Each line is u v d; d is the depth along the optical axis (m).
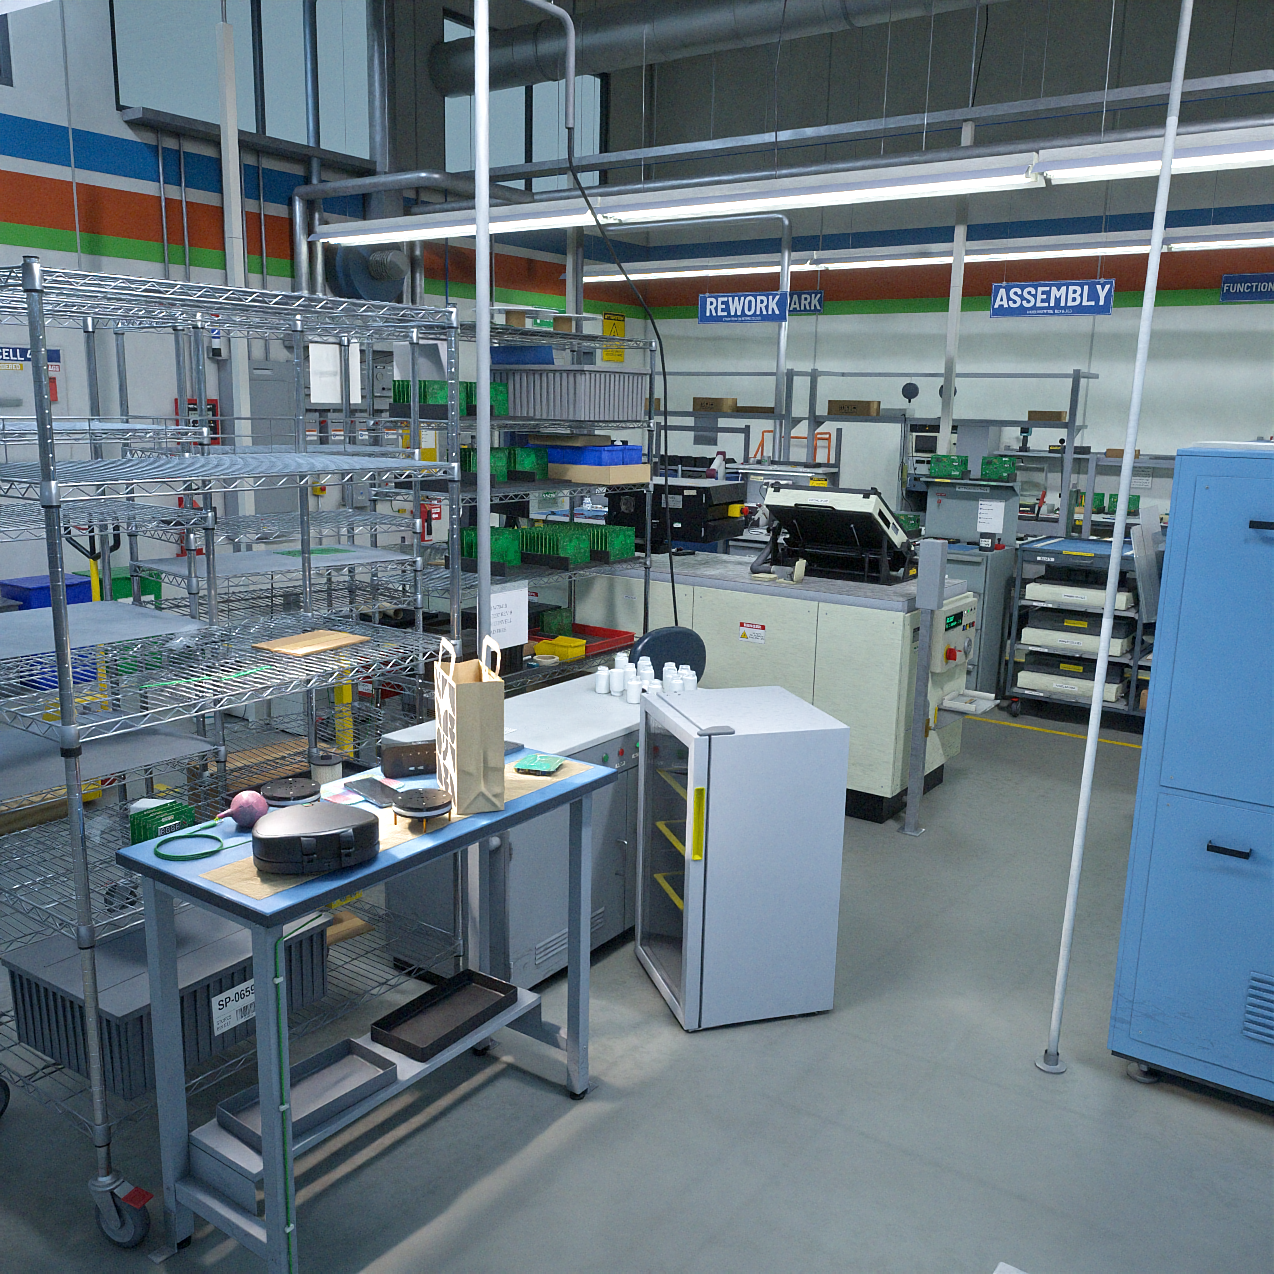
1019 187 5.451
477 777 2.424
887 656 4.680
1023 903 4.119
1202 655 2.745
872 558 5.277
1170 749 2.820
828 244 10.458
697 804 3.097
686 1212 2.515
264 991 2.045
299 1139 2.335
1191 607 2.743
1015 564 9.936
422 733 3.430
